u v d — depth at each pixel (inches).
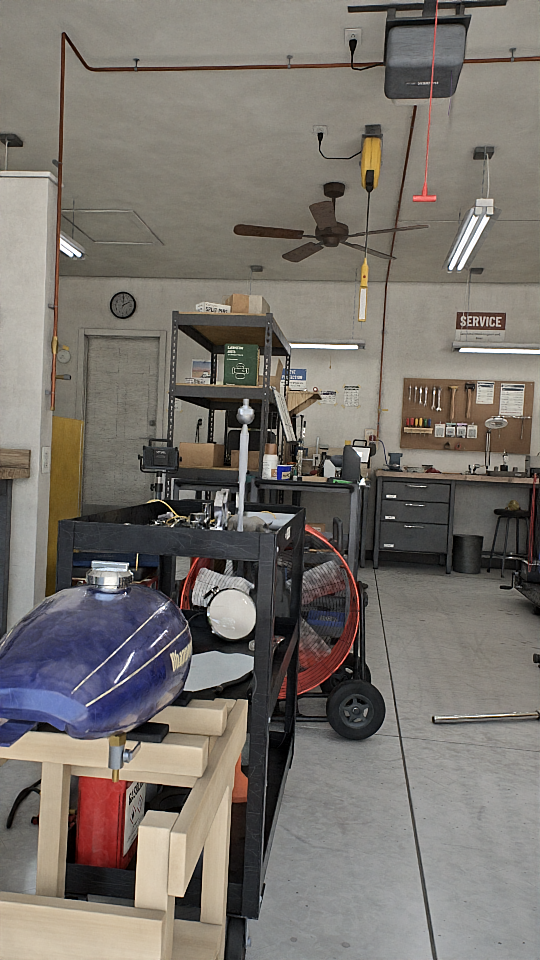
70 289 296.53
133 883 54.32
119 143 166.43
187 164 176.18
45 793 49.46
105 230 232.33
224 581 107.96
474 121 148.00
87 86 141.54
